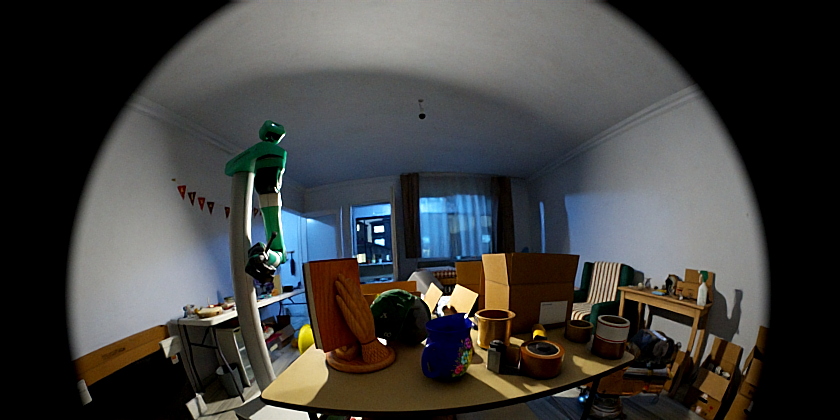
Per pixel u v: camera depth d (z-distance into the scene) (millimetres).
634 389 732
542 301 616
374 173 3153
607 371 330
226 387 1106
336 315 441
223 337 1259
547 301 617
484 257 758
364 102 1325
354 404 338
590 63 461
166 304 854
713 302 454
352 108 1386
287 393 349
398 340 653
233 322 1293
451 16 415
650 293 962
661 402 648
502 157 2537
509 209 3397
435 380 416
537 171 2852
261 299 1572
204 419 790
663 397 674
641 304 1300
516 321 621
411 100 1365
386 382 415
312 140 1801
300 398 339
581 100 921
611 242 1728
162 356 618
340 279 424
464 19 429
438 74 1010
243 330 768
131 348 409
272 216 777
